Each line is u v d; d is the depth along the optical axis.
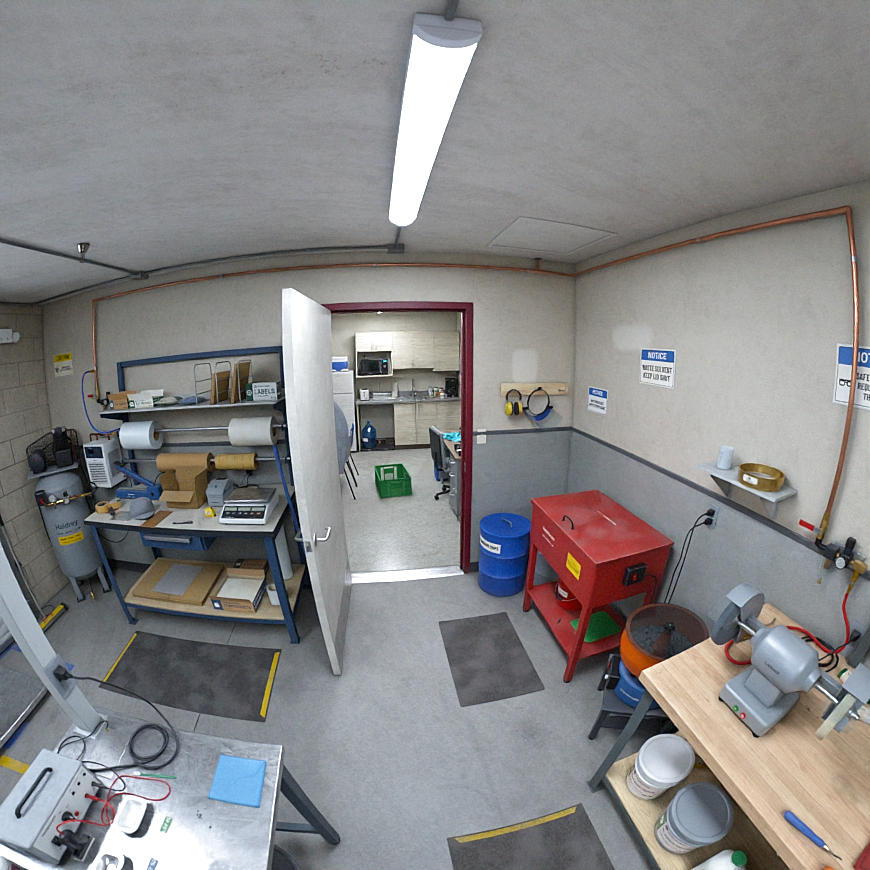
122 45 0.266
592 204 1.362
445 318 6.855
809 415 0.884
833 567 0.713
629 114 0.661
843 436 0.712
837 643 0.609
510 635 2.147
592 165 1.004
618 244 1.914
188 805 0.374
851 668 0.509
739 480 1.086
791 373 0.958
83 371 2.016
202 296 2.146
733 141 0.618
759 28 0.239
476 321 2.530
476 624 2.277
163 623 1.890
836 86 0.261
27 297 1.460
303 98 0.633
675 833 0.505
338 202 1.393
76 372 1.999
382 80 0.606
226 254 1.931
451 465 4.034
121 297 1.992
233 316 2.222
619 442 2.189
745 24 0.245
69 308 1.876
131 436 1.995
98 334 1.997
